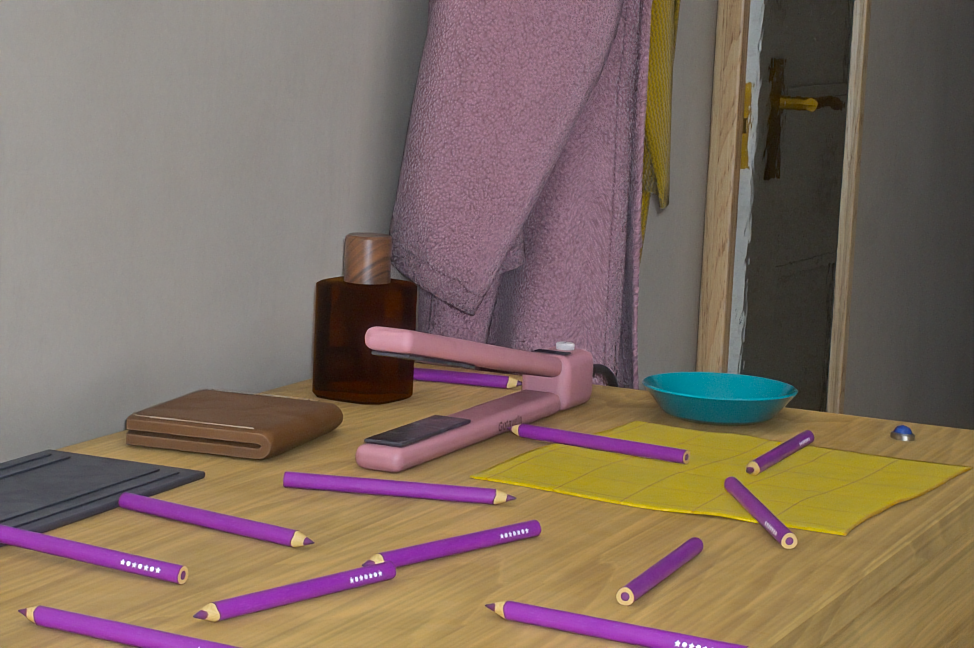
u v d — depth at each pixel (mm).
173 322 1559
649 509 1321
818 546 1255
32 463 1342
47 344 1433
